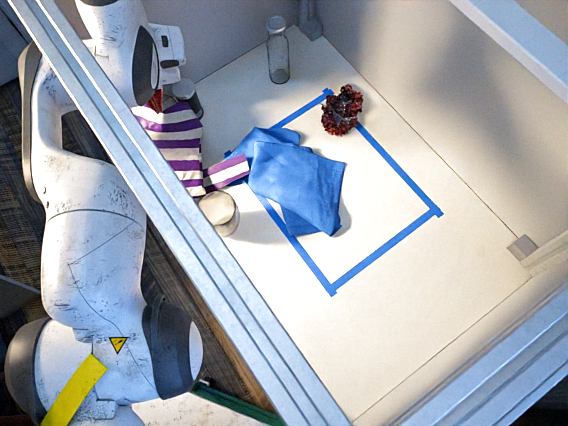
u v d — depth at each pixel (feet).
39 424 1.696
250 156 3.717
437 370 2.505
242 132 3.852
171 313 1.785
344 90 3.921
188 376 1.752
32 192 1.857
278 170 3.592
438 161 3.680
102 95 1.503
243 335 1.211
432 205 3.550
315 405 1.145
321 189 3.554
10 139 7.084
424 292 3.319
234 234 3.537
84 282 1.564
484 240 3.435
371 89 3.946
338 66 4.045
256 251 3.481
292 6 4.032
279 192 3.518
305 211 3.464
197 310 6.034
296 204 3.481
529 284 3.080
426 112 3.499
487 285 3.317
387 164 3.690
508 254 3.390
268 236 3.519
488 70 2.717
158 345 1.697
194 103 3.694
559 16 2.146
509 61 2.546
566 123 2.463
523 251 3.273
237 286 1.258
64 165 1.798
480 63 2.739
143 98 2.220
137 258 1.738
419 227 3.493
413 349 3.184
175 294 6.121
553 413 3.837
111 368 1.677
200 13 3.471
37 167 1.831
